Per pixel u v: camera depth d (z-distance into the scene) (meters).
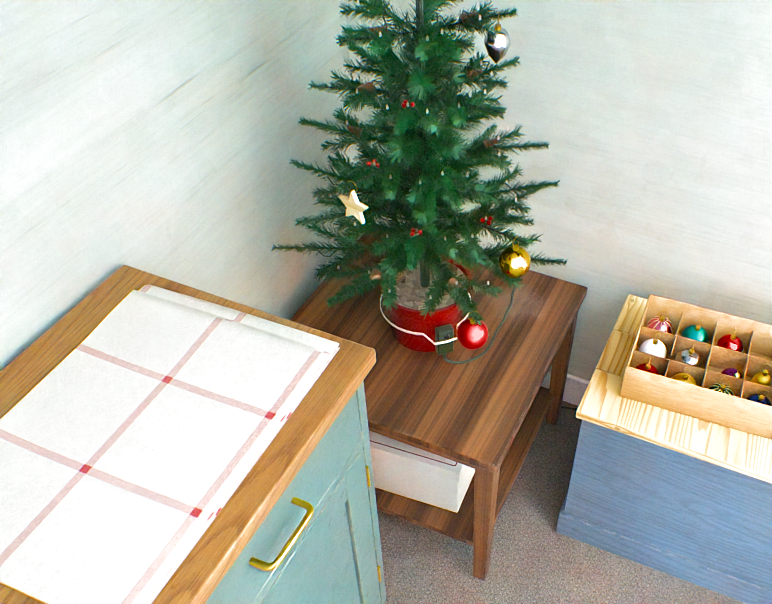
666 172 1.639
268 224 1.646
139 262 1.321
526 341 1.709
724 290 1.776
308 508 1.083
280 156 1.611
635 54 1.501
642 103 1.560
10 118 1.017
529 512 1.956
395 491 1.828
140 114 1.223
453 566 1.848
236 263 1.581
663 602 1.811
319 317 1.730
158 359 1.109
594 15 1.482
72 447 1.004
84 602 0.865
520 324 1.743
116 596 0.871
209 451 1.007
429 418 1.555
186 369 1.099
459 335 1.405
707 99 1.506
